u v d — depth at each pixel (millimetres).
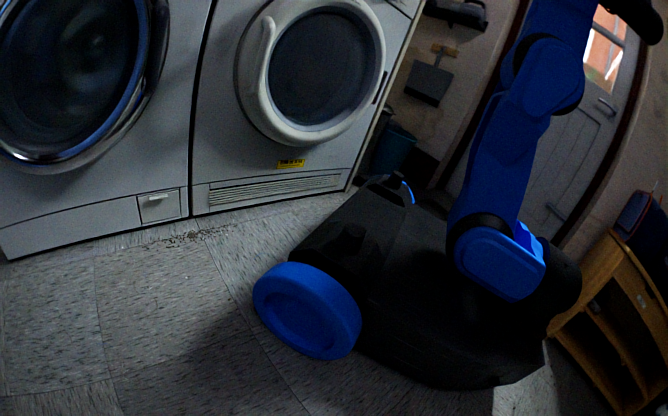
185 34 317
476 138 427
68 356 211
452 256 436
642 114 352
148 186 463
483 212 396
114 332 306
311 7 392
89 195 358
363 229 396
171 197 525
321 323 378
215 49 378
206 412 280
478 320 412
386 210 597
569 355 582
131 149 385
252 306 484
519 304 416
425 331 360
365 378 425
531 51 219
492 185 370
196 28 322
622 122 521
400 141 1163
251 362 386
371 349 425
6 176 160
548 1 173
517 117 279
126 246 460
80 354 231
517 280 362
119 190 412
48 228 298
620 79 455
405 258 503
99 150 303
